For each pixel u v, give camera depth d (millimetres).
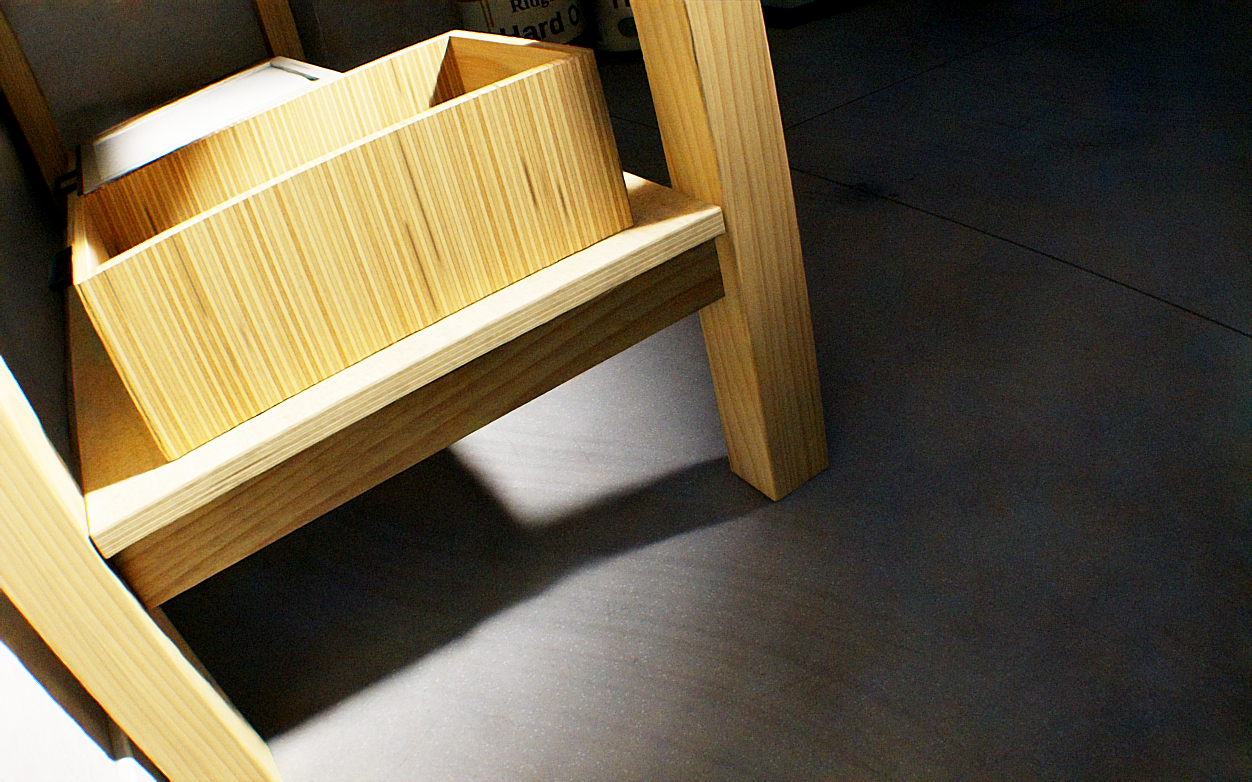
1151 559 549
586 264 529
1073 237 911
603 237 549
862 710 518
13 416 372
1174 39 1406
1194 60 1303
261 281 443
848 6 1850
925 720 500
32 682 410
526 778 524
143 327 414
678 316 589
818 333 861
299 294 457
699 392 823
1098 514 596
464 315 509
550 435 815
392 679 611
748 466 695
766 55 534
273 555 748
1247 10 1493
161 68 1489
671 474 739
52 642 410
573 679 585
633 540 685
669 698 557
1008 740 472
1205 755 423
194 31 1498
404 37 1737
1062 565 569
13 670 395
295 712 596
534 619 637
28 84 1266
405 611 666
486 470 791
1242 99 1140
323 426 463
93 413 515
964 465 673
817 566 624
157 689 454
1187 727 441
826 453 698
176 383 434
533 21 1610
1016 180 1044
